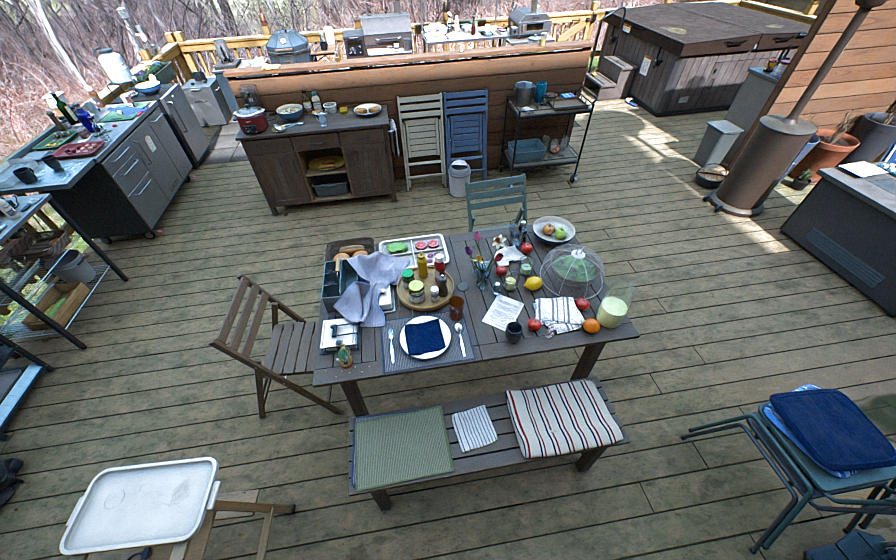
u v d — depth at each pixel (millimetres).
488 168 4215
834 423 1532
